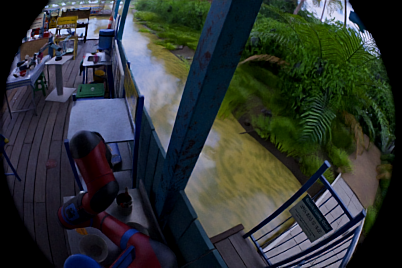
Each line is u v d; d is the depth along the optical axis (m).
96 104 1.070
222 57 0.366
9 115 1.773
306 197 1.149
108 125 0.960
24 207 1.063
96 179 0.359
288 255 1.648
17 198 1.069
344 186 3.178
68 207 0.413
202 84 0.398
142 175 1.178
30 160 1.518
